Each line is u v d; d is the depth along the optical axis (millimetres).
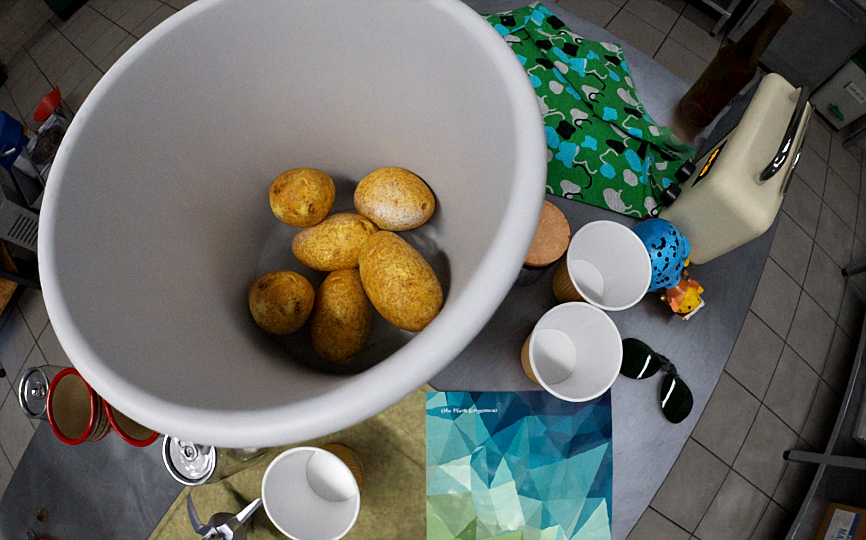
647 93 519
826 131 1601
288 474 339
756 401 1231
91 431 286
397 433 396
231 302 358
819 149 1561
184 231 300
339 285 371
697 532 1108
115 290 200
